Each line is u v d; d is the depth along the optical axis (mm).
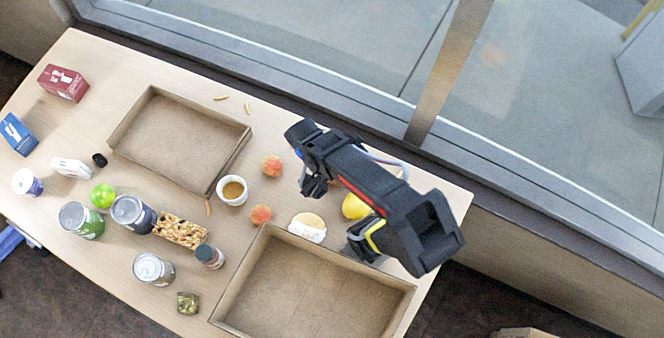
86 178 1048
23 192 964
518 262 1413
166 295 962
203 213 1027
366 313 943
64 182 1053
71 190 1046
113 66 1171
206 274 980
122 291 963
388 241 708
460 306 1780
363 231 779
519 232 1189
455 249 619
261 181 1053
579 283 1307
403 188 623
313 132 814
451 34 704
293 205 1033
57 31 1412
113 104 1127
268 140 1087
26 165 1070
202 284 972
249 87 1243
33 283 1797
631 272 1058
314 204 1034
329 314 943
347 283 965
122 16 1312
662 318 1194
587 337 1711
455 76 806
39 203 1034
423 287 970
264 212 989
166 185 1050
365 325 934
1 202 1034
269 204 1034
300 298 954
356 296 956
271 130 1096
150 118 1102
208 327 940
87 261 985
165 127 1093
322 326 934
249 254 876
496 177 1120
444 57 771
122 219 910
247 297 955
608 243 1066
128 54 1183
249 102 1123
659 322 1240
